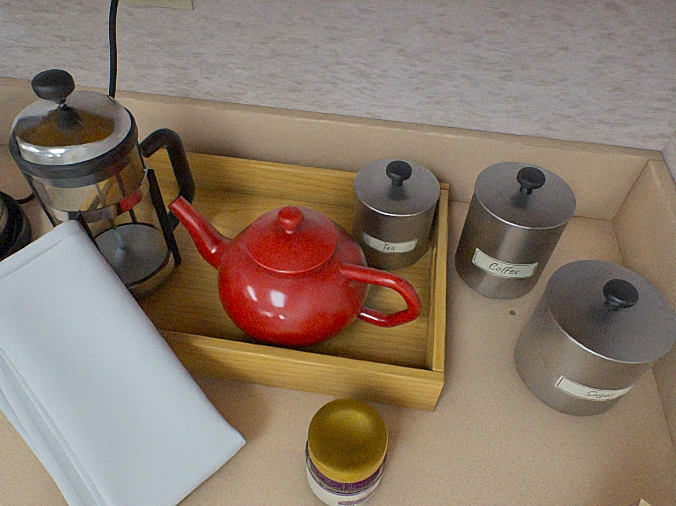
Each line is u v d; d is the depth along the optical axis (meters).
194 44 0.585
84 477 0.390
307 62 0.580
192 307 0.539
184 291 0.552
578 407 0.467
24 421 0.398
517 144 0.593
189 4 0.547
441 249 0.536
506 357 0.520
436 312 0.484
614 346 0.409
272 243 0.454
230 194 0.655
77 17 0.582
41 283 0.405
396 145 0.619
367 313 0.503
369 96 0.600
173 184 0.663
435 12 0.518
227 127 0.638
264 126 0.628
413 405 0.474
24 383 0.402
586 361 0.419
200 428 0.403
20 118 0.407
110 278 0.415
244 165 0.620
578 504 0.430
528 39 0.524
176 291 0.552
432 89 0.581
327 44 0.561
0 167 0.691
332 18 0.539
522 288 0.554
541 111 0.580
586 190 0.625
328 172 0.613
